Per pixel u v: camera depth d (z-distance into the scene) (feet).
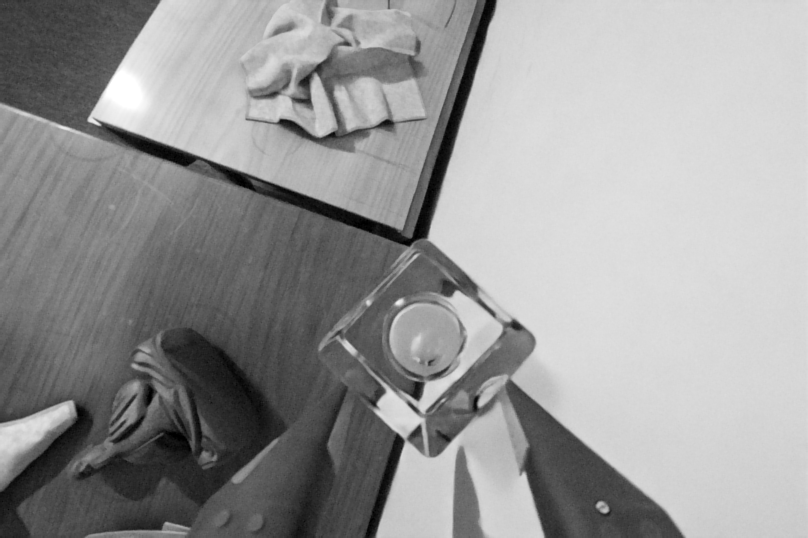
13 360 0.603
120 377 0.679
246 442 0.656
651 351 0.359
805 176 0.262
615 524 0.213
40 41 2.667
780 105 0.296
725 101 0.357
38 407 0.613
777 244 0.270
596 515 0.221
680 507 0.272
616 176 0.507
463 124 1.591
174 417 0.565
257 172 1.169
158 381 0.577
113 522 0.644
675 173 0.401
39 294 0.631
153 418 0.577
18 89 2.587
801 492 0.204
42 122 0.651
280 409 0.804
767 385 0.245
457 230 1.169
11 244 0.617
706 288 0.321
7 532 0.570
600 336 0.439
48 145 0.654
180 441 0.621
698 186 0.364
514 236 0.773
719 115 0.360
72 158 0.671
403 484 0.856
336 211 3.201
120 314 0.689
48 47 2.691
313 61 1.150
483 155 1.166
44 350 0.627
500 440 0.559
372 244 0.928
